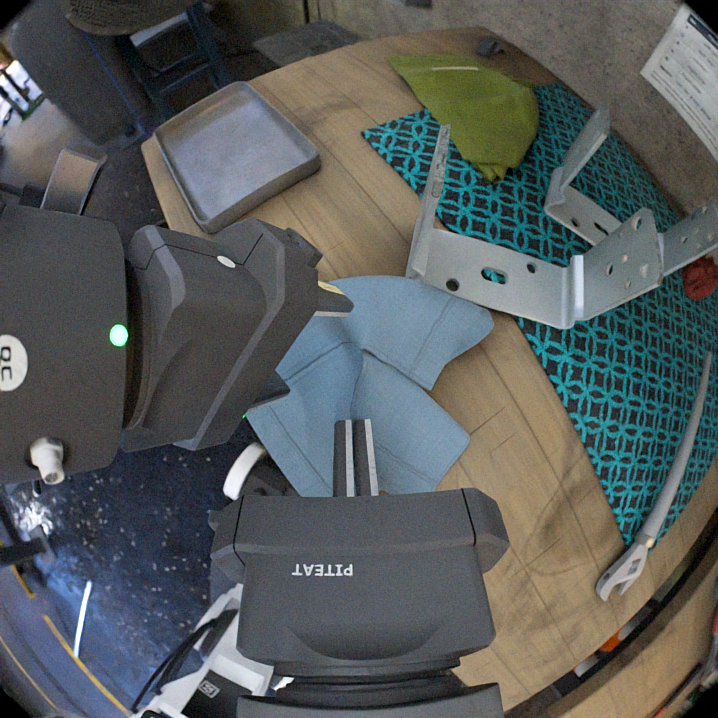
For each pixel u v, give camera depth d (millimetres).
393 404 230
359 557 100
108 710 777
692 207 269
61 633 911
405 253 278
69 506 1070
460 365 262
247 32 1205
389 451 225
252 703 51
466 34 347
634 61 191
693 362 251
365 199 287
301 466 250
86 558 1028
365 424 176
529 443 251
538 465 248
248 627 76
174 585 1023
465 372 262
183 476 1099
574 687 236
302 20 780
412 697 55
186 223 289
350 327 219
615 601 217
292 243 130
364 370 210
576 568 229
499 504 244
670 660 171
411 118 299
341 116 307
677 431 240
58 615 941
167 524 1068
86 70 518
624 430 245
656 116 231
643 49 158
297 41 650
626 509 232
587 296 220
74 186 102
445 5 377
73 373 59
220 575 881
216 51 1010
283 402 253
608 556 229
